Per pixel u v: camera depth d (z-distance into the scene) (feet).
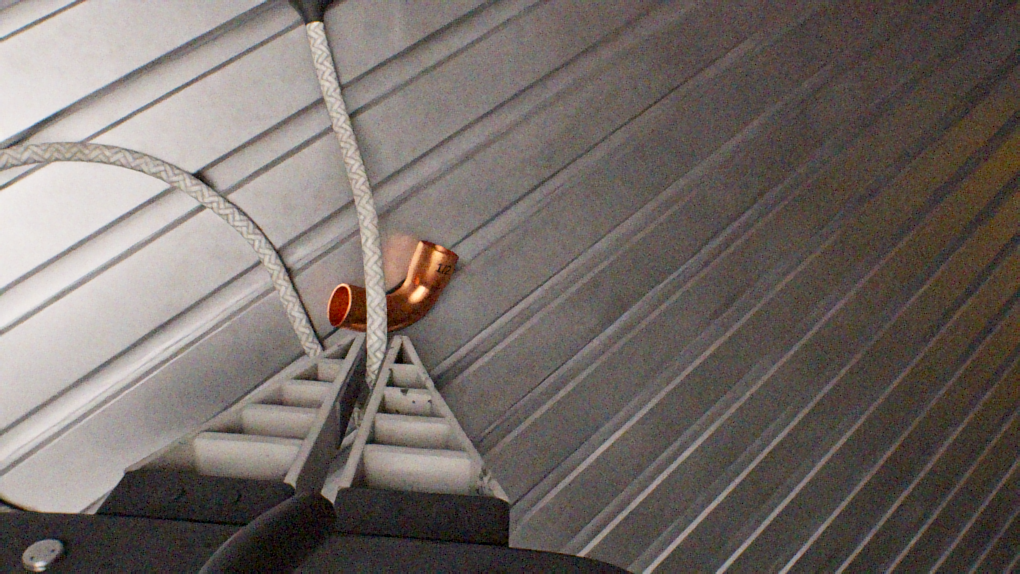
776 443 1.165
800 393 1.179
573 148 0.930
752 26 1.049
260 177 0.757
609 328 1.035
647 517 1.053
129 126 0.695
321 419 0.535
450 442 0.545
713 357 1.080
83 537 0.374
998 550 1.534
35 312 0.676
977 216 1.406
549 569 0.385
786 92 1.094
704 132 1.027
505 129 0.895
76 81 0.670
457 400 0.890
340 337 0.855
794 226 1.131
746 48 1.100
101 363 0.705
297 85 0.764
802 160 1.125
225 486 0.451
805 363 1.177
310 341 0.780
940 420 1.375
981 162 1.357
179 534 0.382
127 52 0.687
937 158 1.285
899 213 1.250
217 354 0.755
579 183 0.944
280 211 0.770
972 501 1.461
